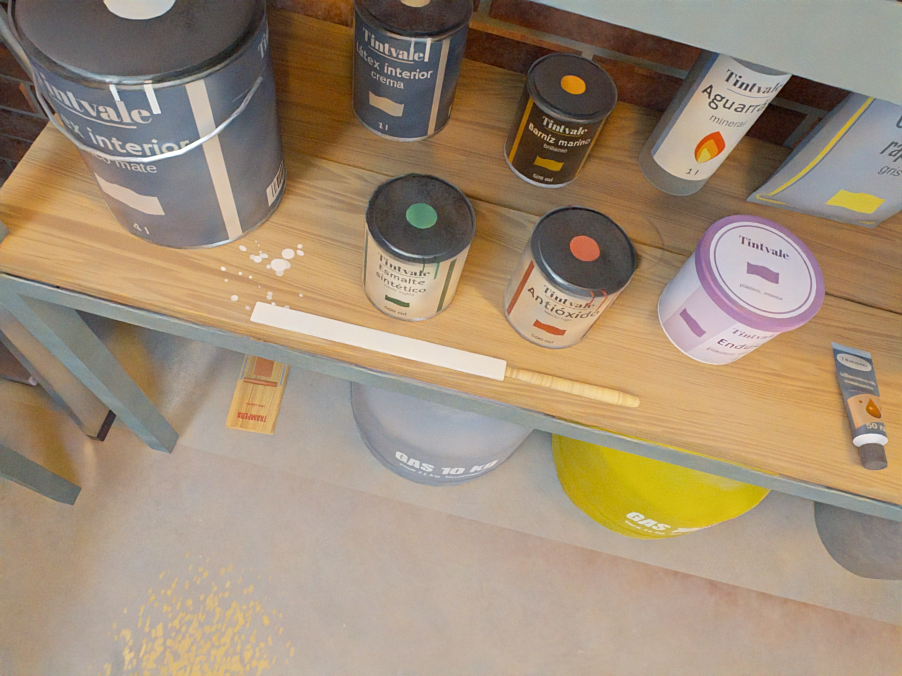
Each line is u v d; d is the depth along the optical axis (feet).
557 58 1.893
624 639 3.357
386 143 2.058
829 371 1.891
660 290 1.941
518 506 3.607
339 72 2.177
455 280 1.677
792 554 3.700
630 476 2.721
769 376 1.853
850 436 1.798
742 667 3.372
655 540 3.626
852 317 1.999
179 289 1.716
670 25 0.676
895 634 3.565
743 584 3.579
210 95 1.344
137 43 1.291
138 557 3.212
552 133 1.856
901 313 2.046
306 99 2.098
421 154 2.058
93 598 3.099
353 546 3.383
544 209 2.024
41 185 1.806
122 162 1.451
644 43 2.107
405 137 2.055
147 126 1.344
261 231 1.838
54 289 1.736
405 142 2.072
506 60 2.286
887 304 2.045
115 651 3.010
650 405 1.755
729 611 3.499
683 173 2.024
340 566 3.328
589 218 1.621
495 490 3.631
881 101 1.668
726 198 2.160
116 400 2.678
